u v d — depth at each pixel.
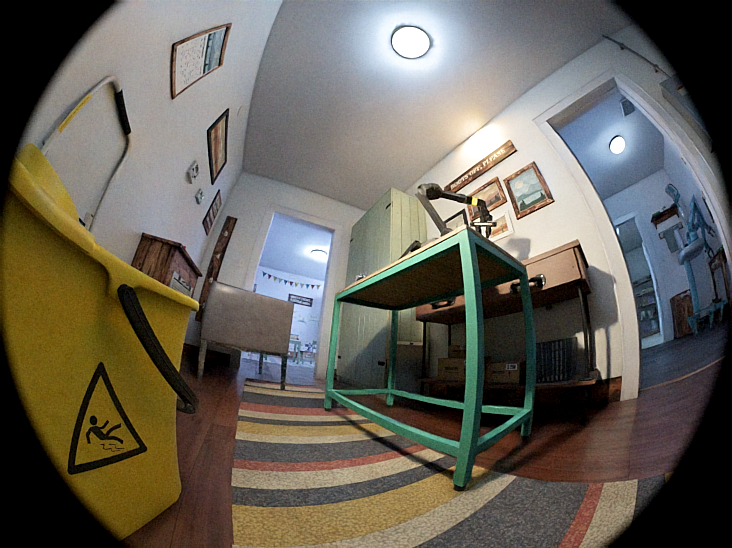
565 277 0.667
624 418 0.241
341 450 0.572
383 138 2.129
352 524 0.204
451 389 1.470
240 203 2.476
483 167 1.686
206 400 0.738
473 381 0.413
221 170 1.740
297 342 3.910
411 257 0.759
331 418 0.930
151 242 0.795
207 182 1.541
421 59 1.203
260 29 0.760
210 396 0.815
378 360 1.675
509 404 1.008
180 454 0.264
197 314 1.858
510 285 0.881
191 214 1.426
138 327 0.143
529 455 0.373
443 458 0.498
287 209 2.778
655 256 1.074
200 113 0.873
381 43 1.097
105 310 0.111
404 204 2.269
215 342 1.193
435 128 1.912
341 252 3.008
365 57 1.240
